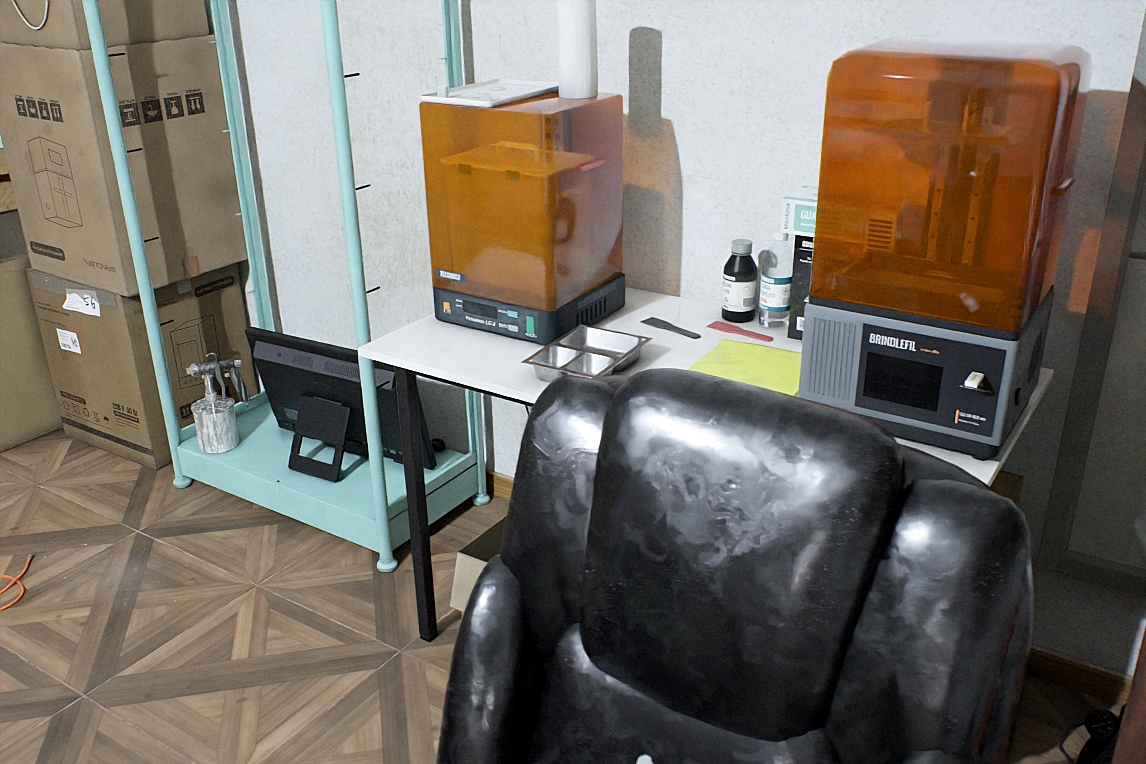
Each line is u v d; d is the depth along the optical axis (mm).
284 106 2932
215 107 2986
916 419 1668
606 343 2086
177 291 3088
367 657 2348
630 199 2412
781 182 2192
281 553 2739
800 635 862
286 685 2267
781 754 882
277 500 2827
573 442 1023
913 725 831
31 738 2131
